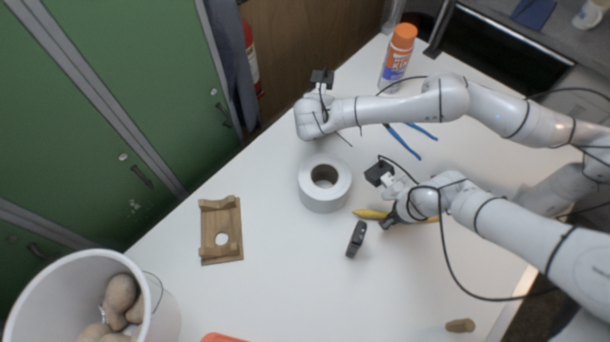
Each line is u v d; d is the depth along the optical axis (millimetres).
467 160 1043
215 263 886
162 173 958
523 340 1497
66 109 620
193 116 904
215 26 785
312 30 1825
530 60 1273
